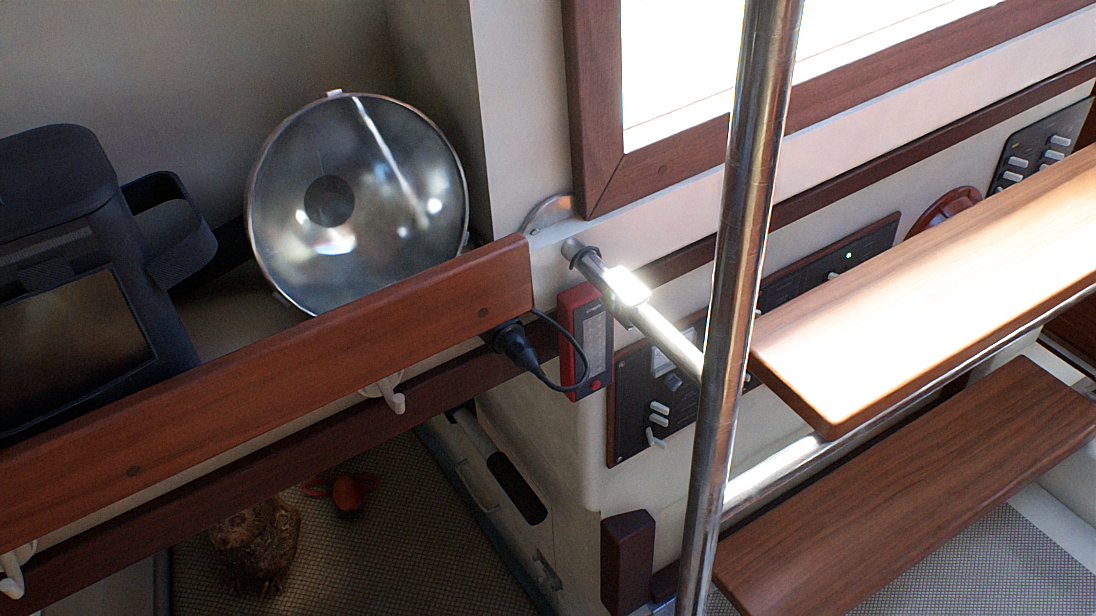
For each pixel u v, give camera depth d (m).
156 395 0.626
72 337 0.590
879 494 1.268
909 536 1.219
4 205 0.548
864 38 0.962
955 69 1.007
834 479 1.288
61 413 0.628
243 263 0.823
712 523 0.798
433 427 1.949
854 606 1.181
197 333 0.760
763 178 0.543
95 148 0.597
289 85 0.800
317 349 0.677
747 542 1.220
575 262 0.807
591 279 0.792
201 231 0.625
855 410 0.840
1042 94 1.172
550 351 0.922
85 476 0.627
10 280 0.552
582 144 0.771
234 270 0.817
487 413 1.533
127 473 0.646
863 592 1.168
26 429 0.620
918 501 1.257
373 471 1.846
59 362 0.595
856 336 0.906
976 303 0.934
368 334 0.696
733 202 0.560
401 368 0.738
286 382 0.679
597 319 0.850
